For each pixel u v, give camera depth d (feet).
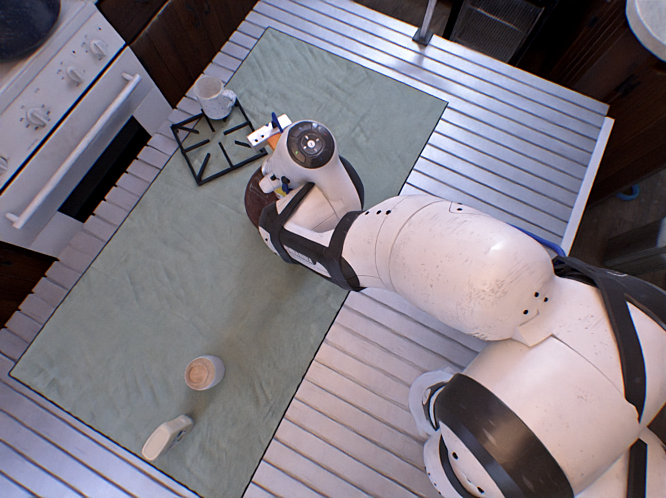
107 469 2.610
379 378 2.811
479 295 0.758
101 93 3.541
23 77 2.938
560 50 5.298
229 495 2.567
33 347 2.850
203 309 2.951
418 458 2.651
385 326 2.968
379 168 3.342
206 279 3.025
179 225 3.164
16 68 2.897
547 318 0.795
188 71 4.857
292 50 3.745
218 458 2.635
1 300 3.797
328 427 2.706
